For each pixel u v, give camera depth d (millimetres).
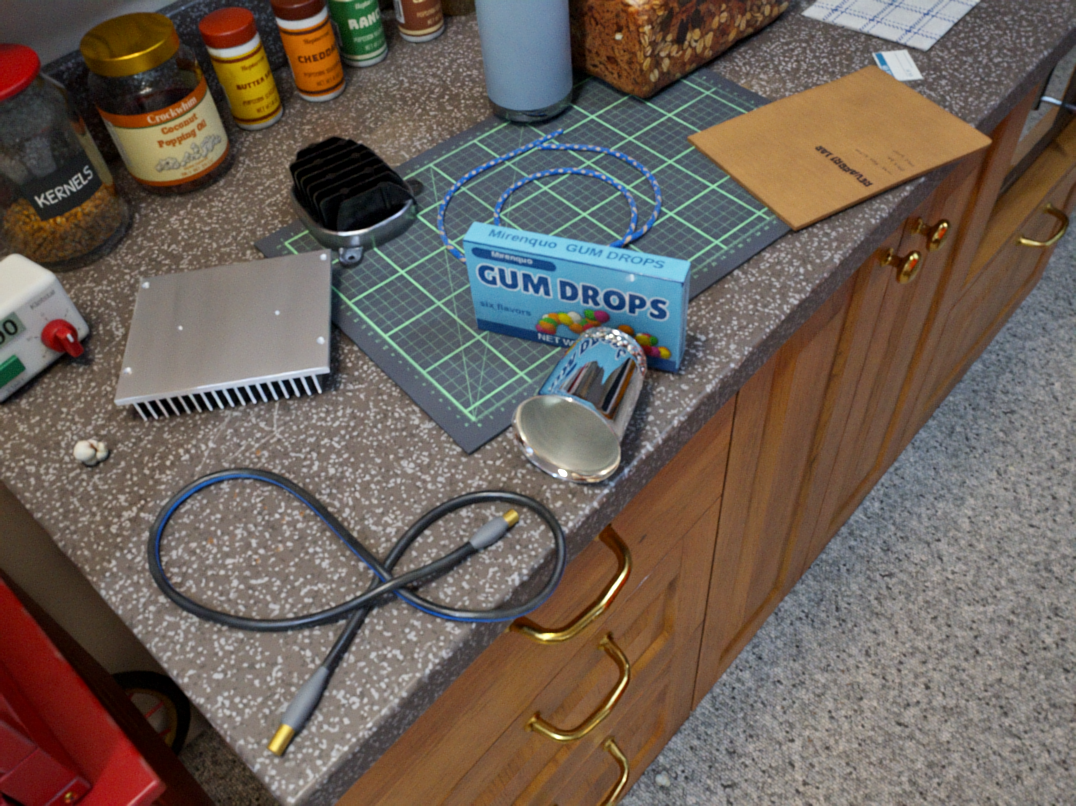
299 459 619
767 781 1327
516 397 634
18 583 1053
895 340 1106
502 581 547
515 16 758
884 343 1057
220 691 517
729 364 642
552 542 562
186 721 1349
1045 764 1311
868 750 1343
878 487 1631
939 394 1542
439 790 691
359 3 890
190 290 697
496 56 794
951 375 1558
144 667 1290
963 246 1116
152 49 734
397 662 519
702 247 717
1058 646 1420
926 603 1483
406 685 510
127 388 639
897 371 1195
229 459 624
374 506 589
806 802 1304
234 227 788
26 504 614
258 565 568
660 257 586
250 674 522
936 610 1474
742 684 1422
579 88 877
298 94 918
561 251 598
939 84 839
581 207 761
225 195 819
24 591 970
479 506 583
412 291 712
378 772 591
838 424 1086
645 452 600
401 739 593
